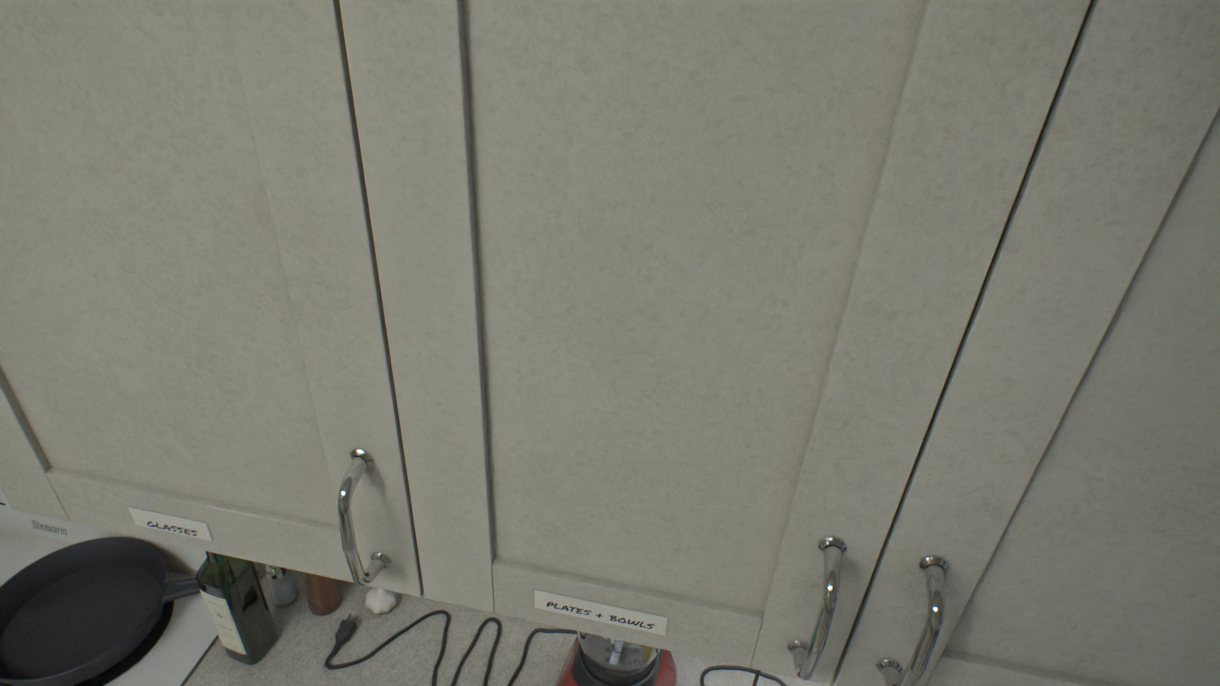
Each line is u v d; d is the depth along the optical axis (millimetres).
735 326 471
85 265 561
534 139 431
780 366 480
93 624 1130
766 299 456
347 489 578
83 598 1168
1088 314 410
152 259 543
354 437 591
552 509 600
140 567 1222
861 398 471
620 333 492
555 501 594
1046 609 547
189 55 448
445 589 676
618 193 438
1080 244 391
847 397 473
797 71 381
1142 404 442
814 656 548
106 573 1209
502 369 531
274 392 593
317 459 627
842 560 552
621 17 385
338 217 479
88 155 504
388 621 1181
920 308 429
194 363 594
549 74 409
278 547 696
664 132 413
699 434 525
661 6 378
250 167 482
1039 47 346
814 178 409
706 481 548
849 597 572
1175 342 417
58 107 488
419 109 427
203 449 652
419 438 576
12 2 453
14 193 536
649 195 435
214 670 1099
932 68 360
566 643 1163
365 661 1122
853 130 391
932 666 595
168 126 478
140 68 460
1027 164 375
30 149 512
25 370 644
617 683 951
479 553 638
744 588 603
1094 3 335
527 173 444
